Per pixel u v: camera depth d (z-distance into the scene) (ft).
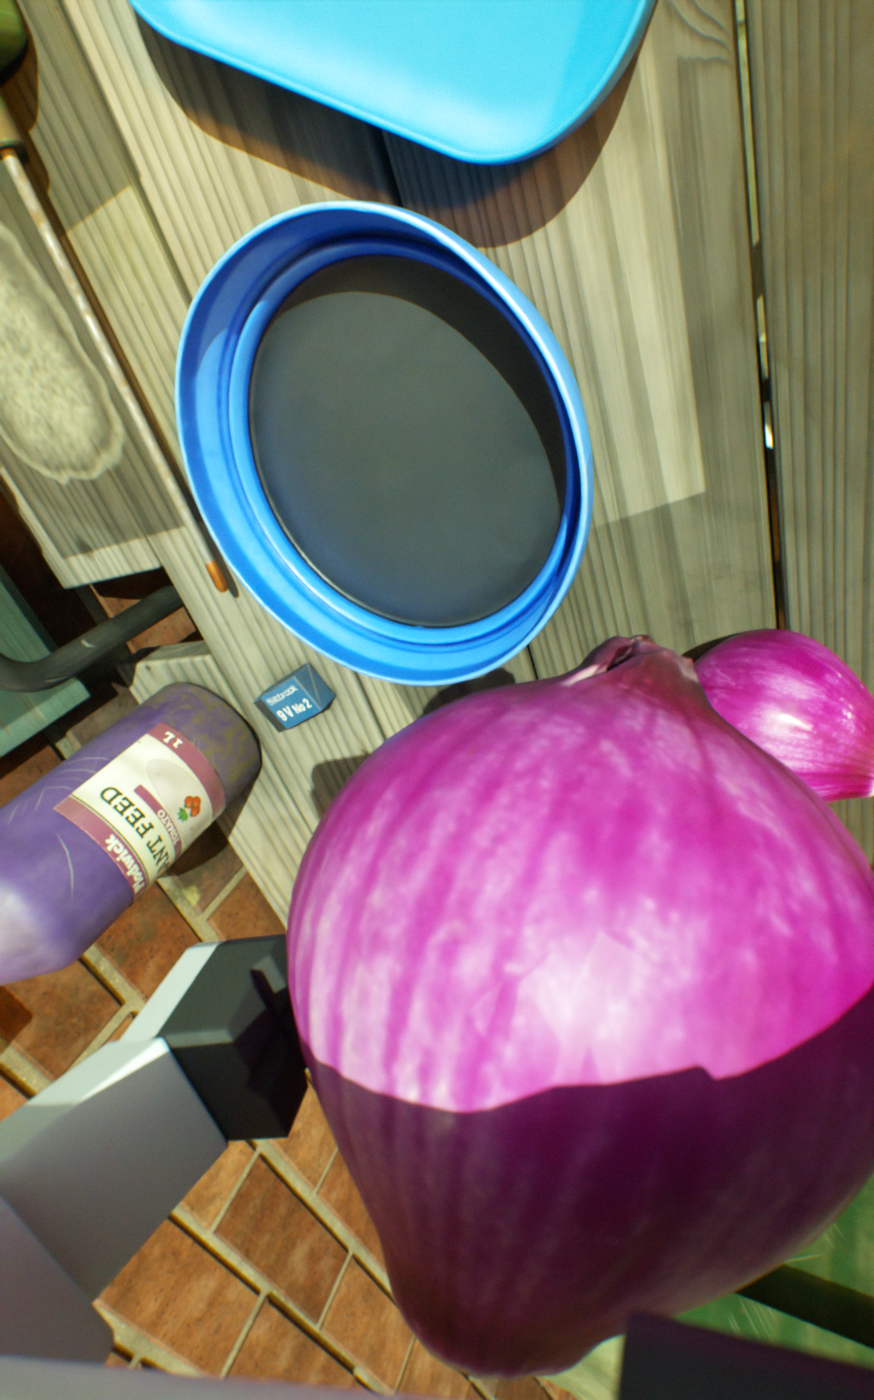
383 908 0.185
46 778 1.184
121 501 1.186
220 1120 0.248
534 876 0.169
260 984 0.256
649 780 0.183
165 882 1.708
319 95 0.614
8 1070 1.373
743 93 2.477
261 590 1.020
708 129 0.580
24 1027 1.390
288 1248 2.035
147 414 1.038
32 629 1.365
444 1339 0.212
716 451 0.726
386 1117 0.179
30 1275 0.184
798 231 0.593
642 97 0.586
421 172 0.691
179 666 1.405
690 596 0.835
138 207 0.846
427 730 0.229
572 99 0.597
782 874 0.174
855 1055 0.166
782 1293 1.523
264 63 0.660
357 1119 0.190
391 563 0.982
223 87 0.723
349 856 0.205
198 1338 1.744
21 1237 0.183
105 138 0.812
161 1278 1.654
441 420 0.818
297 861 1.688
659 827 0.173
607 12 0.557
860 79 0.526
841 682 0.708
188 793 1.269
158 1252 1.649
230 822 1.719
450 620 1.007
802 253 0.601
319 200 0.749
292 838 1.630
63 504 1.255
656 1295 0.173
